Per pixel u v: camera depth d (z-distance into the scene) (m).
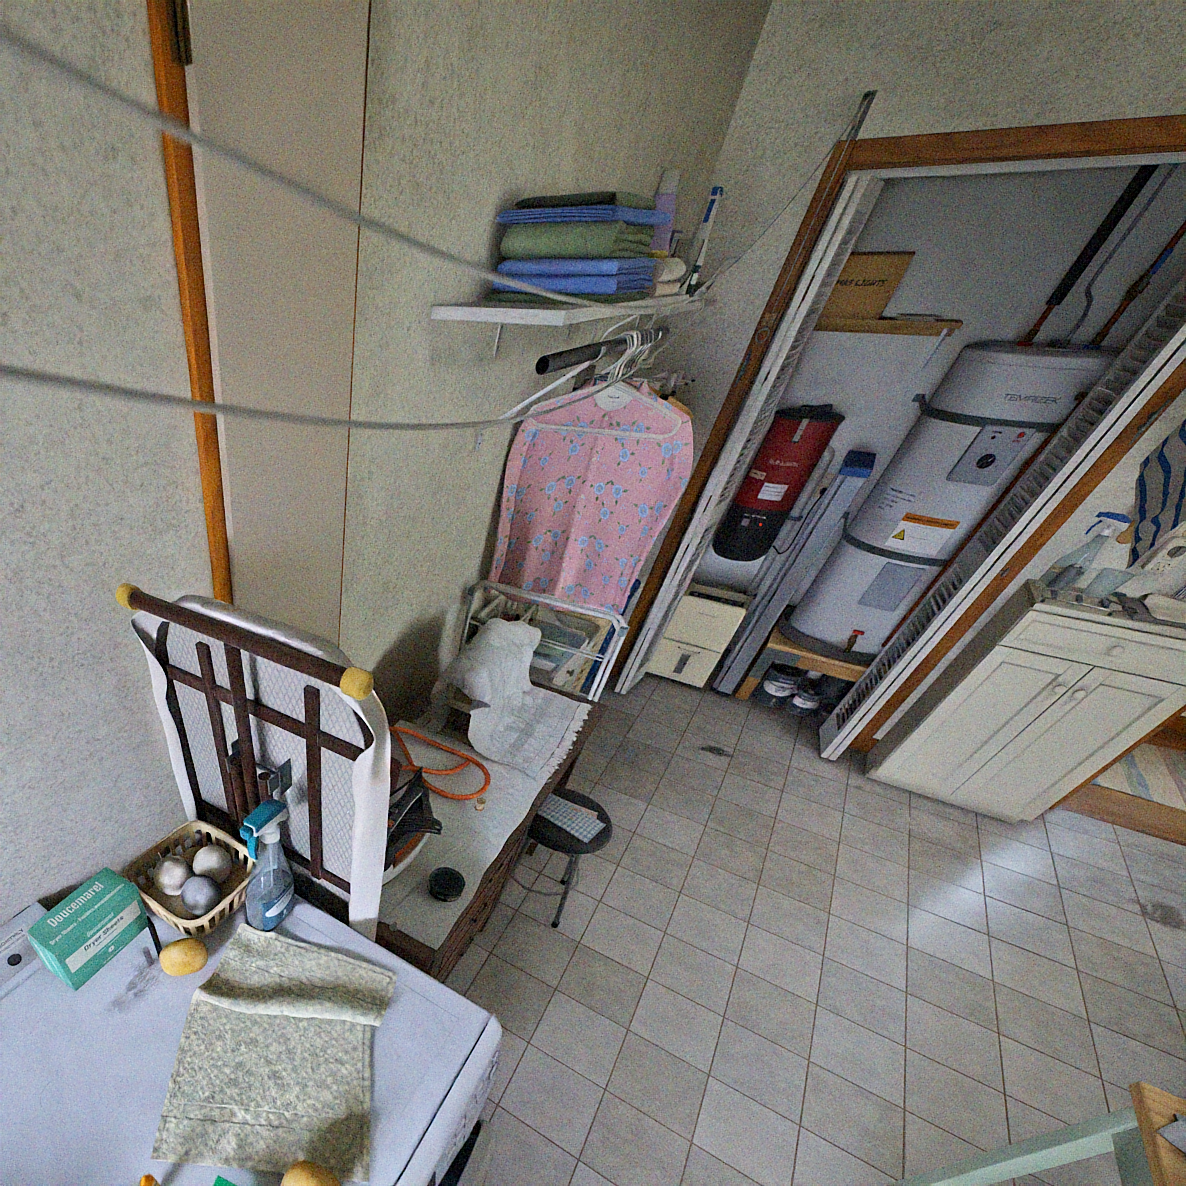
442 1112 0.787
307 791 0.927
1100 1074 1.787
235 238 0.776
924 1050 1.840
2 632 0.796
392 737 1.771
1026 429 2.225
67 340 0.700
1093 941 2.136
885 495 2.638
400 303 1.140
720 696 3.345
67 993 0.914
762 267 2.265
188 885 0.979
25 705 0.874
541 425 1.725
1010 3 1.701
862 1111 1.707
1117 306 2.292
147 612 0.800
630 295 1.333
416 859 1.406
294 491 1.087
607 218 1.144
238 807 0.995
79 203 0.648
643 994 1.980
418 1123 0.777
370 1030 0.866
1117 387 1.899
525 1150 1.631
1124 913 2.229
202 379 0.849
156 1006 0.898
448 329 1.303
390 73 0.892
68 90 0.598
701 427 2.637
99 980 0.931
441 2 0.908
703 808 2.656
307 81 0.760
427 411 1.382
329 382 1.034
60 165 0.620
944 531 2.519
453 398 1.448
